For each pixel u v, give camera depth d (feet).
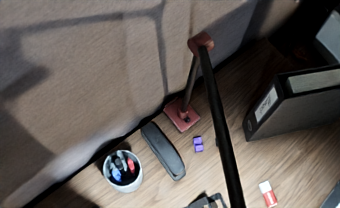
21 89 1.429
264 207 2.691
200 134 2.895
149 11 1.660
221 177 2.771
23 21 1.124
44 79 1.500
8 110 1.475
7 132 1.609
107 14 1.449
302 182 2.774
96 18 1.418
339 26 3.127
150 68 2.217
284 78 2.164
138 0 1.521
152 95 2.642
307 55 3.680
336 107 2.485
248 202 2.703
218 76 3.093
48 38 1.300
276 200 2.714
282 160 2.840
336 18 3.113
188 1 1.839
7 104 1.434
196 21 2.115
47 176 2.469
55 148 2.177
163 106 3.055
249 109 2.993
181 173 2.657
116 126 2.643
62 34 1.343
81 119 2.111
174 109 2.915
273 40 3.931
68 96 1.776
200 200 2.536
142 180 2.736
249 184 2.757
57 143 2.139
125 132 2.911
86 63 1.647
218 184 2.749
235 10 2.396
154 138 2.692
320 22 3.862
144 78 2.280
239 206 0.917
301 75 2.109
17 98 1.458
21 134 1.726
